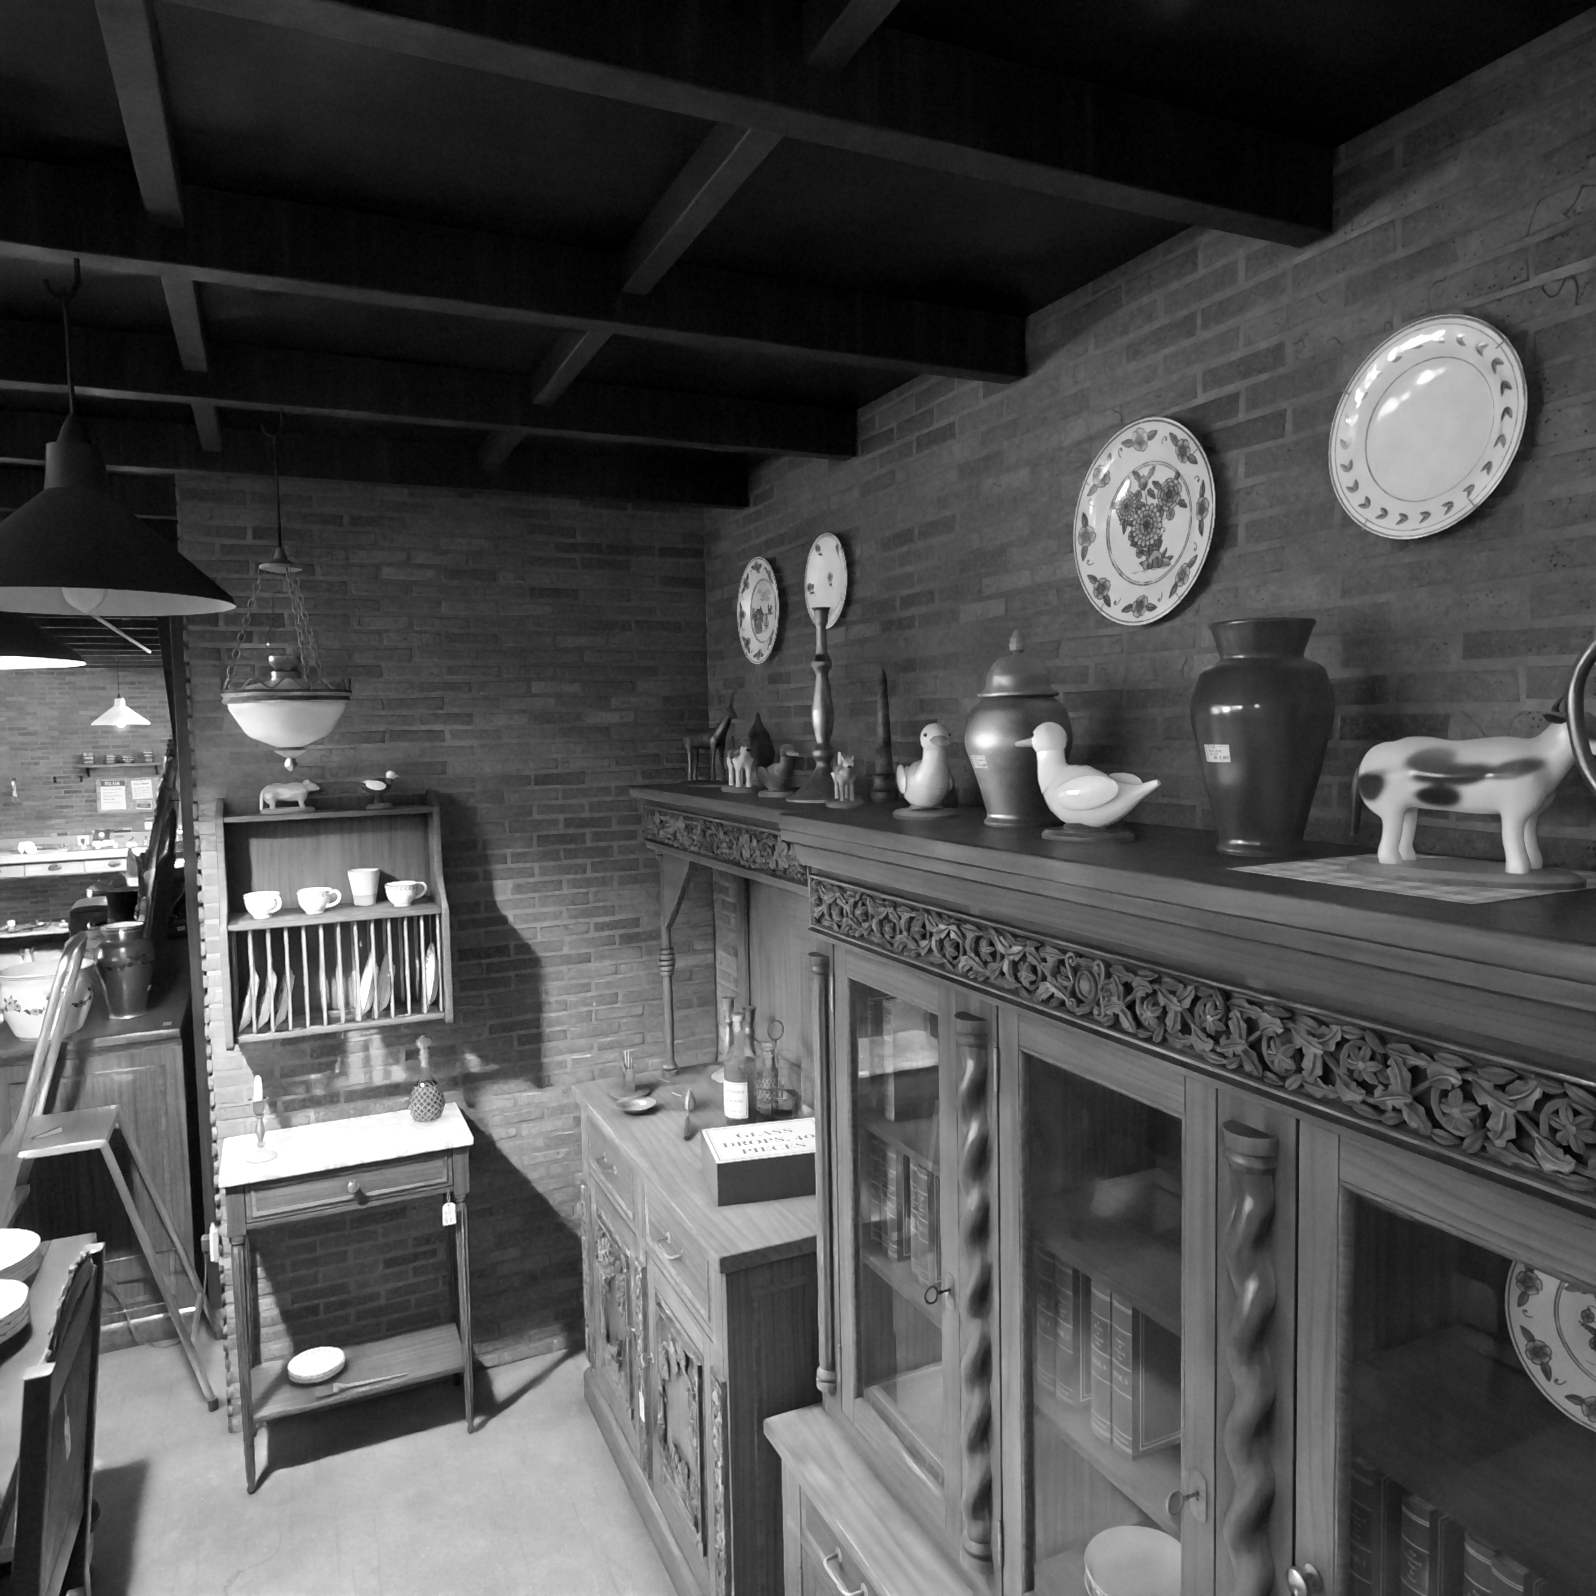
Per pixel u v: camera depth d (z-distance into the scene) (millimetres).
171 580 1334
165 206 1343
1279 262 1459
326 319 1878
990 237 1610
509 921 3208
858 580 2534
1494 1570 991
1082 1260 1434
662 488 2960
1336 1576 1068
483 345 2022
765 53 1060
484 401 2163
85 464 1369
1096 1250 1382
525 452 2807
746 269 1706
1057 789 1517
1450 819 1285
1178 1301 1329
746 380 2262
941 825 1755
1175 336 1630
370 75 1179
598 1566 2478
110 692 10186
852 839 1795
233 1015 2774
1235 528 1545
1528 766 1023
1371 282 1341
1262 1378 1124
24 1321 2059
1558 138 1145
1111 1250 1458
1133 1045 1282
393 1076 3094
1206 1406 1211
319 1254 3040
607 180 1418
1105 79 1215
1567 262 1141
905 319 1838
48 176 1342
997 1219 1553
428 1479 2777
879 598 2452
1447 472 1256
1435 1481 1011
